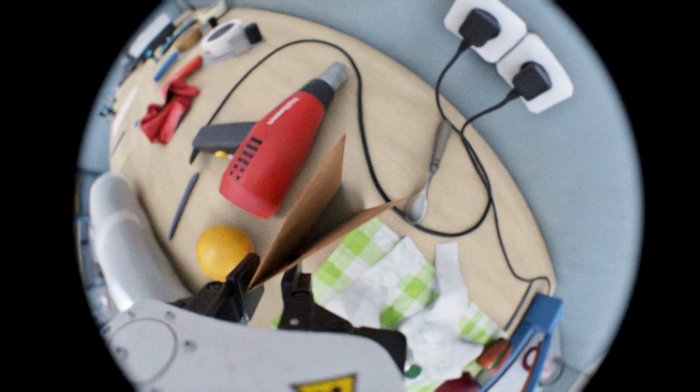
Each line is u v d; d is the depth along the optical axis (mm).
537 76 77
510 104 174
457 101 256
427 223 252
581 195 135
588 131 71
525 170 239
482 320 260
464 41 114
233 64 223
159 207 196
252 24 174
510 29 64
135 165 180
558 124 118
